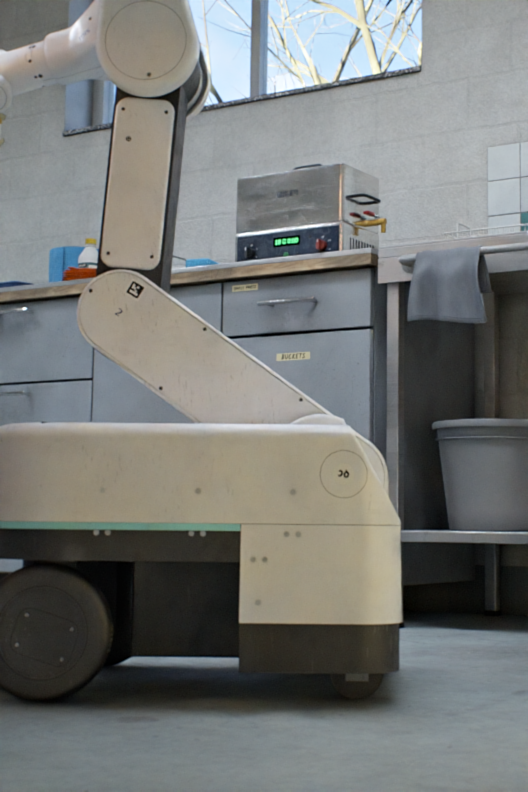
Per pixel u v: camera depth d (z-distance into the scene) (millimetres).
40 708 1793
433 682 2125
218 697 1921
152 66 2089
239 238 3739
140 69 2089
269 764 1402
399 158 4005
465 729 1650
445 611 3762
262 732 1611
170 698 1906
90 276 3897
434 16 3997
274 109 4264
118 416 3674
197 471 1862
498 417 3711
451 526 3265
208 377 2041
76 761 1408
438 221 3913
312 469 1861
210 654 1961
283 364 3413
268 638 1833
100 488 1858
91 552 1852
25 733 1586
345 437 1867
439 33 3982
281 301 3385
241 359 2044
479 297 3038
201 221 4365
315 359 3365
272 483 1859
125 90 2111
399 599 1875
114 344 2048
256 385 2039
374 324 3311
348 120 4114
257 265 3465
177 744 1520
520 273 3456
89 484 1861
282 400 2035
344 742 1545
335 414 3317
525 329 3732
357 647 1830
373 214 3650
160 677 2154
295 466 1862
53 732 1595
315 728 1646
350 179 3618
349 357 3314
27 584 1858
